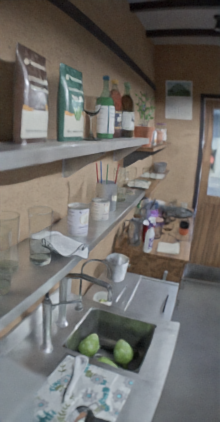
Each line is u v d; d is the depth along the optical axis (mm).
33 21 740
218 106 2317
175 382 1289
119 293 1328
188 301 2239
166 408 1083
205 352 1513
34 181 844
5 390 156
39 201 882
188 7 1438
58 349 799
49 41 829
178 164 2604
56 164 955
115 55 1426
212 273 2506
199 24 1801
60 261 686
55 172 955
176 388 1233
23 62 569
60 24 877
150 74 2396
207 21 1704
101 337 1037
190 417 961
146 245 1613
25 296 522
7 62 670
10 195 746
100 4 1185
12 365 185
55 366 716
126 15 1597
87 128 1162
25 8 698
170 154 2640
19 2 670
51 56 851
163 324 897
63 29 898
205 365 1378
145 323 924
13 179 751
